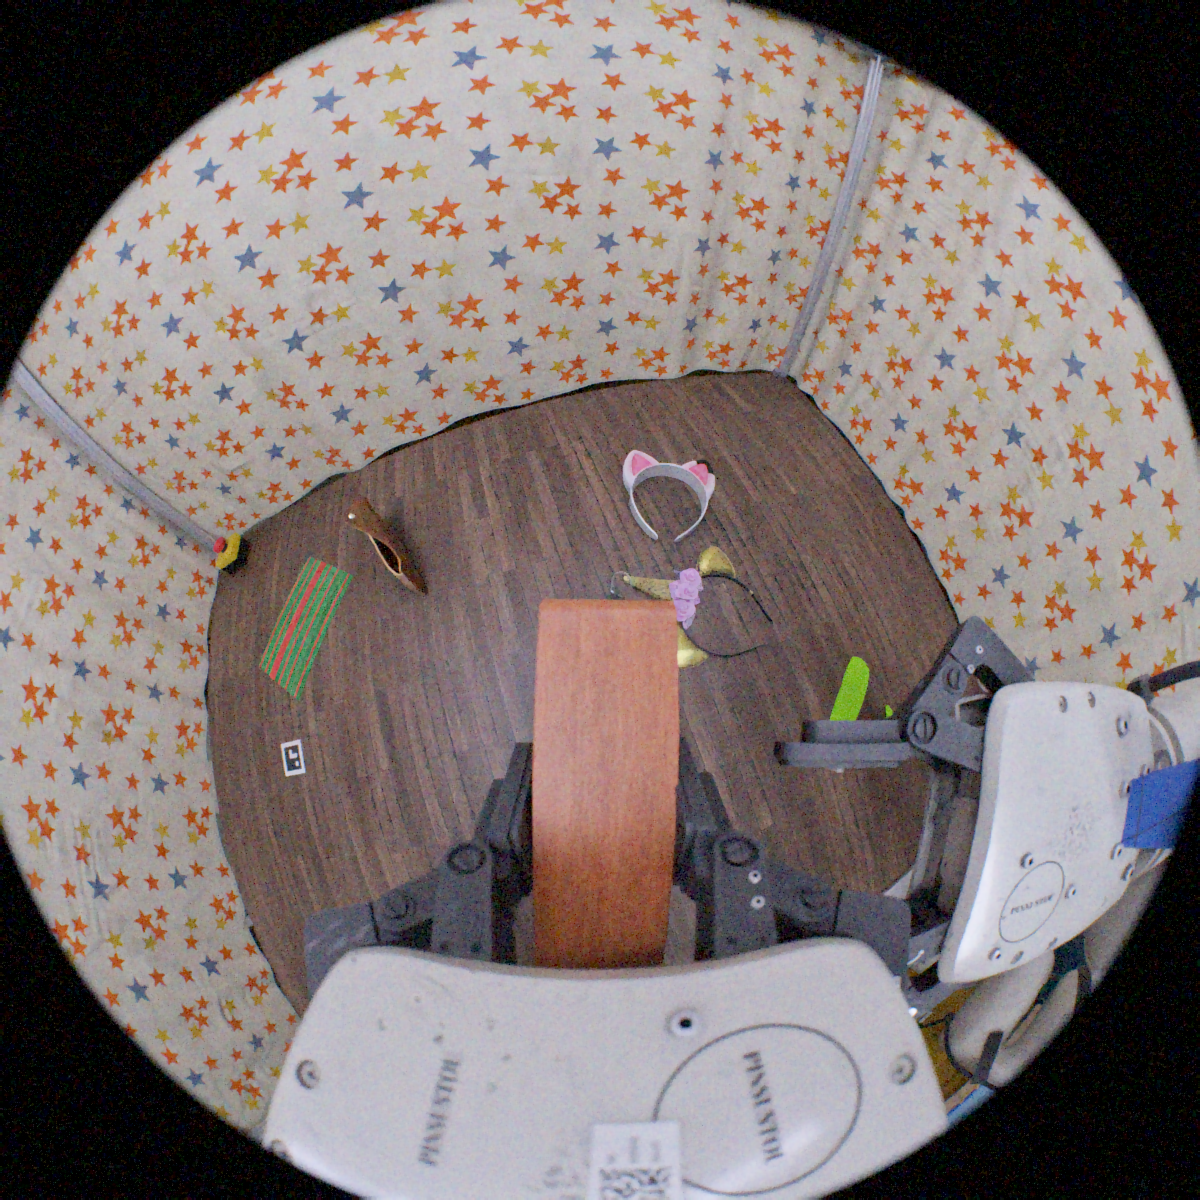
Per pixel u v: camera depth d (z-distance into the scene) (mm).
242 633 482
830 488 556
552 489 555
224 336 221
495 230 294
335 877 339
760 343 617
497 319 449
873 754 69
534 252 350
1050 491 188
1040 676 258
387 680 451
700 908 64
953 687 67
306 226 158
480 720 431
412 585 457
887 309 333
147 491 289
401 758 412
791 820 369
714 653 449
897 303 306
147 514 307
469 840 68
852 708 415
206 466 378
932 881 59
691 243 364
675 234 348
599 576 498
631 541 516
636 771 85
